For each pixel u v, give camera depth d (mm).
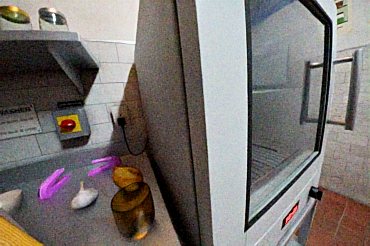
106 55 518
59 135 432
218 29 101
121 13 521
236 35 113
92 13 471
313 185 378
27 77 404
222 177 131
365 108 833
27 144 429
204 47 97
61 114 426
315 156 338
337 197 1029
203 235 166
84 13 458
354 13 764
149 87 320
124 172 345
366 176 874
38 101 430
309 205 375
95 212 273
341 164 1018
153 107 319
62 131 433
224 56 109
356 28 779
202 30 94
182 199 226
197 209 176
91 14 470
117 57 540
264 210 200
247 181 156
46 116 448
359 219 799
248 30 119
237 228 165
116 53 535
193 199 172
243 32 117
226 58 110
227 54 110
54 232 225
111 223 242
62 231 227
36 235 218
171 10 122
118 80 556
